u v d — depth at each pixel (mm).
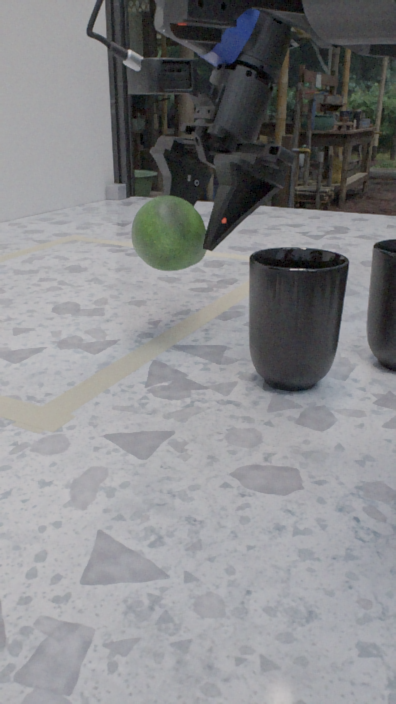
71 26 1250
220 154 474
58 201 1311
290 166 4990
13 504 334
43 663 238
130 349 550
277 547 301
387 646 246
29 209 1233
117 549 300
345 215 1255
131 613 262
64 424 418
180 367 512
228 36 476
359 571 286
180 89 461
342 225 1146
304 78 5899
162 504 334
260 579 281
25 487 349
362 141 6666
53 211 1293
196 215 502
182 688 228
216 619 259
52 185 1284
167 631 253
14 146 1164
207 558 294
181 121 3998
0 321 621
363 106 12953
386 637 250
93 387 474
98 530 313
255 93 496
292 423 421
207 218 1215
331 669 236
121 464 372
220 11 247
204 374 498
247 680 231
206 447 391
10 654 242
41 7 1164
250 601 268
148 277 786
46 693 226
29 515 325
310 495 342
